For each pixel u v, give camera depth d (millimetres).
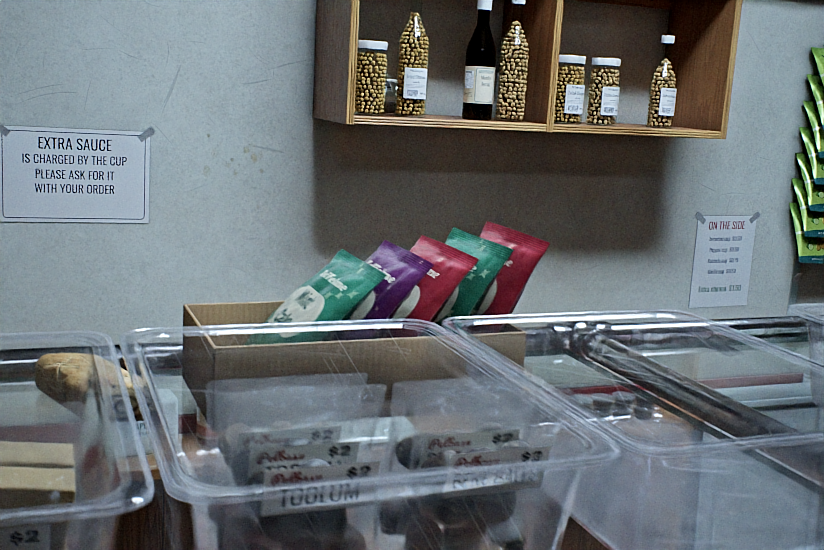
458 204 2594
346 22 2128
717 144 2855
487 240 968
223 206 2370
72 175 2229
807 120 2955
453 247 952
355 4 2097
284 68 2355
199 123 2309
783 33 2858
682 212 2859
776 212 2984
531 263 934
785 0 2837
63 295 2277
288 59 2354
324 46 2290
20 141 2175
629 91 2712
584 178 2717
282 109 2373
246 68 2322
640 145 2760
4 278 2223
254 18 2305
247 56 2317
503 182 2629
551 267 2737
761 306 3039
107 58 2206
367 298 912
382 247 1004
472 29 2508
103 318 2321
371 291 879
